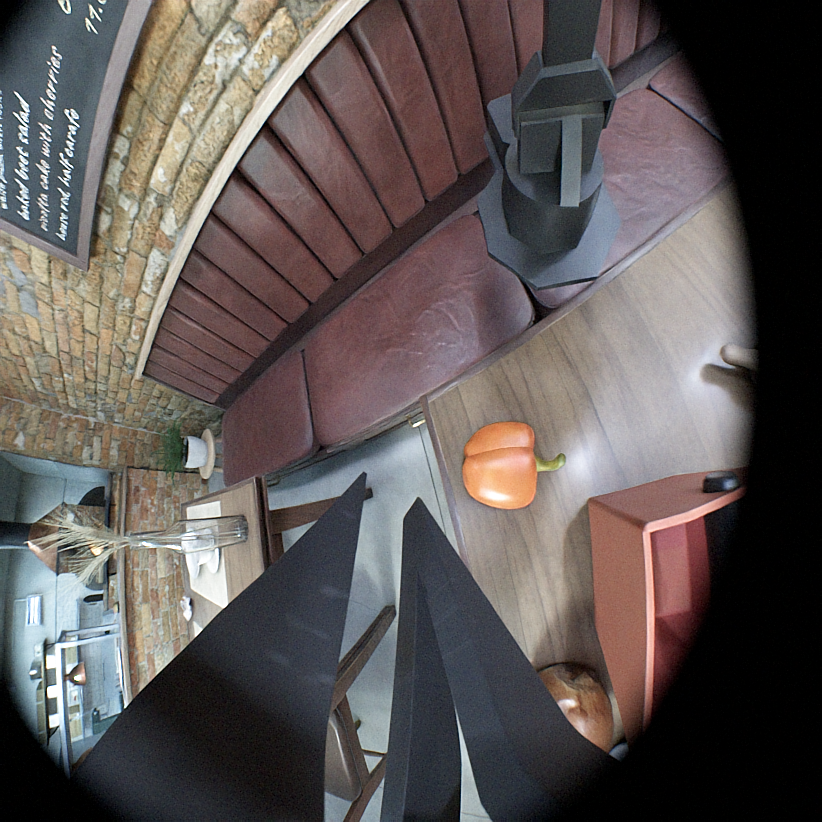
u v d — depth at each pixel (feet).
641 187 0.873
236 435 3.708
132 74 1.012
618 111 0.976
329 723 1.482
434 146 1.659
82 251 1.645
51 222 1.293
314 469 4.355
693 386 0.299
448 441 0.893
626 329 0.496
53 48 0.540
